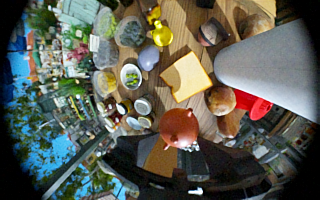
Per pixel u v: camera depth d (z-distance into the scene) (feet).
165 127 0.332
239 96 0.434
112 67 0.744
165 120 0.360
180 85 0.564
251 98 0.320
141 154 0.190
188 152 3.679
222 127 0.455
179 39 0.484
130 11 0.439
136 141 0.178
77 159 0.344
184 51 0.514
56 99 3.532
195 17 0.368
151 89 0.718
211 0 0.210
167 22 0.442
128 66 0.634
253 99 0.302
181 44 0.497
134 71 0.670
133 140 0.180
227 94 0.402
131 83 0.657
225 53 0.324
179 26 0.437
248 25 0.185
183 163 3.372
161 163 0.426
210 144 0.184
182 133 0.280
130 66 0.643
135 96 0.805
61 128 6.614
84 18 1.856
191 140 0.276
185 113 0.329
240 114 0.546
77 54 2.687
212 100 0.487
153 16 0.356
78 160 0.348
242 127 2.108
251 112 0.283
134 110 0.902
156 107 0.786
